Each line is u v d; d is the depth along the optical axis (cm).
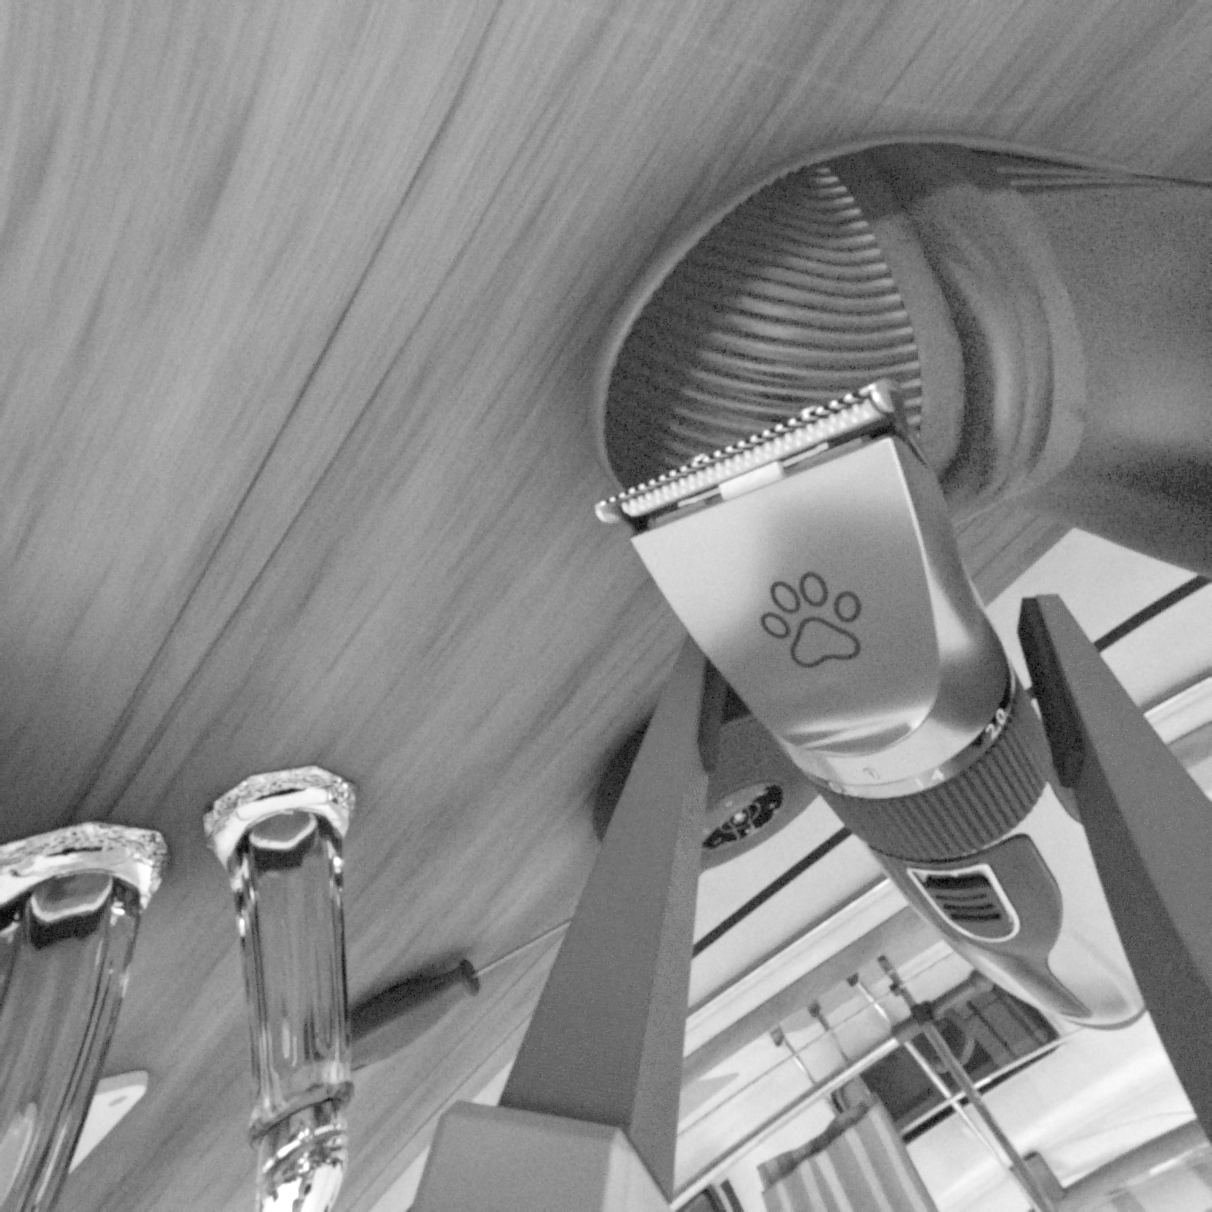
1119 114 22.1
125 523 18.3
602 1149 7.4
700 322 15.8
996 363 16.0
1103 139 22.4
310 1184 19.0
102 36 13.4
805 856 195.7
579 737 31.2
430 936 36.8
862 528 10.2
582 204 17.6
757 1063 230.5
